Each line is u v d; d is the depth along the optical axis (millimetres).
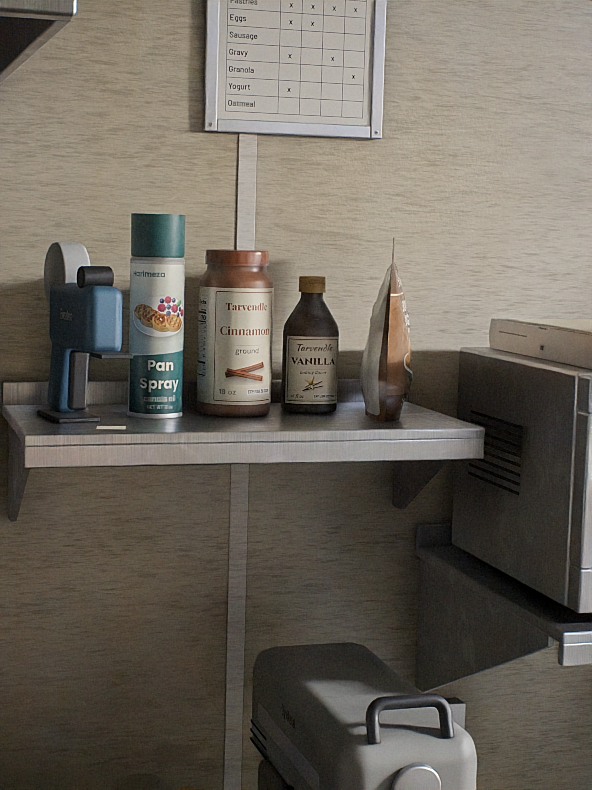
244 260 1718
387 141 1912
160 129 1823
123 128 1810
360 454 1670
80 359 1644
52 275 1676
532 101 1966
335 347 1794
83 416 1666
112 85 1800
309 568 1952
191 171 1841
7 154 1773
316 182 1891
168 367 1704
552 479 1647
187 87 1827
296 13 1849
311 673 1664
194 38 1822
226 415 1733
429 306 1957
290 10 1846
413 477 1893
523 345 1785
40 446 1562
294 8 1847
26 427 1607
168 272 1690
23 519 1831
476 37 1931
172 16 1811
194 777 1939
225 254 1718
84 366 1648
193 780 1939
